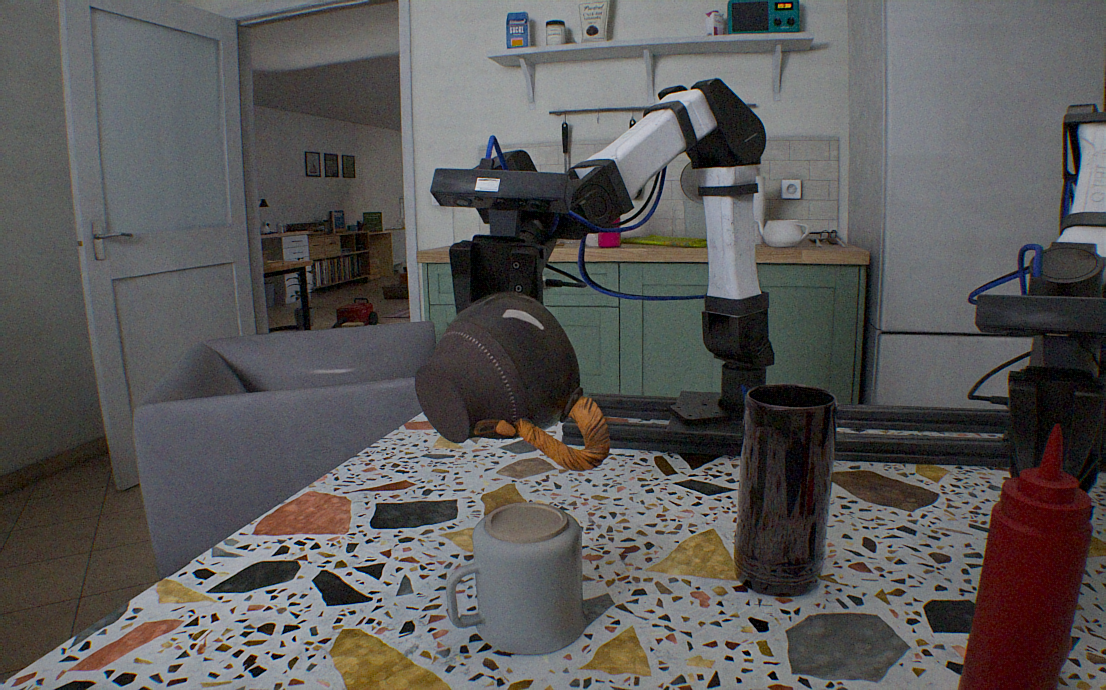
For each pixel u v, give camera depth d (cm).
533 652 47.9
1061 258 50.1
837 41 231.2
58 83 254.3
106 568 185.5
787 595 53.8
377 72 653.4
